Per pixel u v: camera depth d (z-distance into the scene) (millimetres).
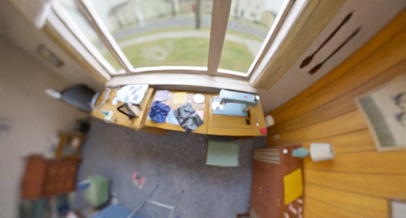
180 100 796
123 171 975
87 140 1064
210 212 816
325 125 394
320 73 402
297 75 533
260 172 822
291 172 511
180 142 1322
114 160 1028
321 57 290
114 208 514
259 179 794
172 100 793
